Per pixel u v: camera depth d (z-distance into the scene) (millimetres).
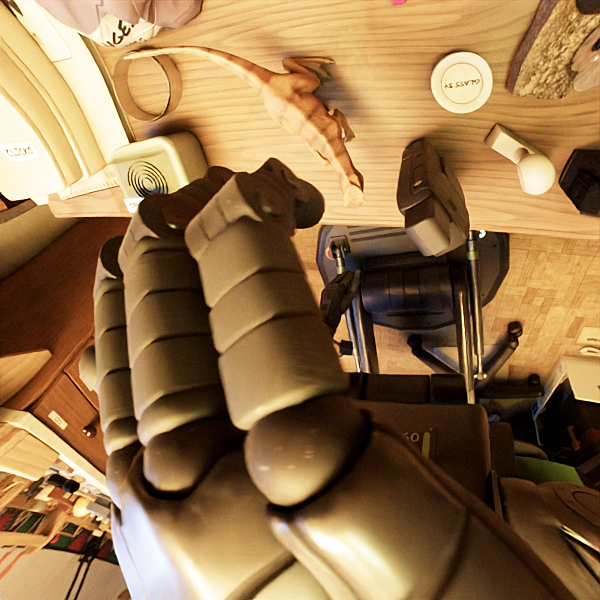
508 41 250
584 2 224
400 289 843
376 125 324
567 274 1049
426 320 1019
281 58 307
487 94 259
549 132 279
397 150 334
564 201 313
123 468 54
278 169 71
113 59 342
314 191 83
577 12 228
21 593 1388
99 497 934
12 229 1116
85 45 329
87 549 1526
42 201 397
